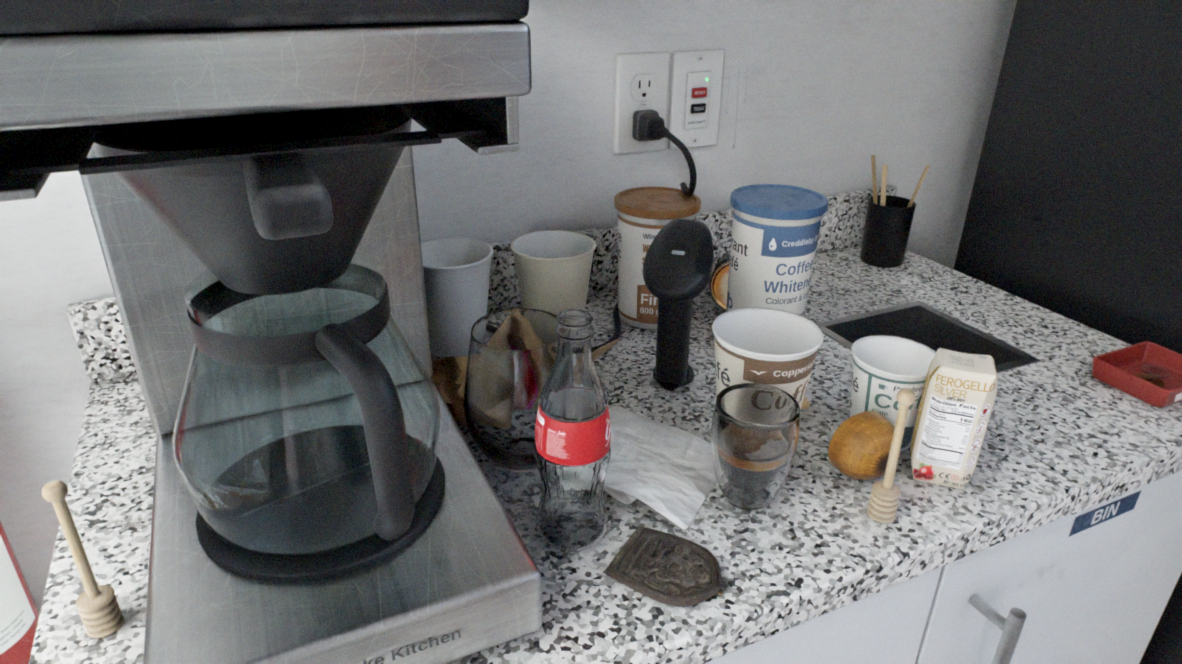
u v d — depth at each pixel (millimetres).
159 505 498
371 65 296
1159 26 797
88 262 723
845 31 981
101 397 722
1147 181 834
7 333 719
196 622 412
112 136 395
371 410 372
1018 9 931
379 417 372
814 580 521
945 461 600
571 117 870
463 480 525
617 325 855
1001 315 905
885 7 992
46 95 257
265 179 289
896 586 580
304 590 434
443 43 304
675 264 677
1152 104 816
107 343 736
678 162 955
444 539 472
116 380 750
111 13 255
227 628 409
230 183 342
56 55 253
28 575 820
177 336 543
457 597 431
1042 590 693
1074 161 902
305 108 293
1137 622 828
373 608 422
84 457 637
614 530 564
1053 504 608
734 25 910
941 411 583
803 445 663
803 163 1039
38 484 786
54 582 512
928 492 607
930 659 654
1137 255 857
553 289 777
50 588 508
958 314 906
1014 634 603
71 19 251
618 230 842
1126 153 848
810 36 962
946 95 1100
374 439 377
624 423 653
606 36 849
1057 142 917
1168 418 707
